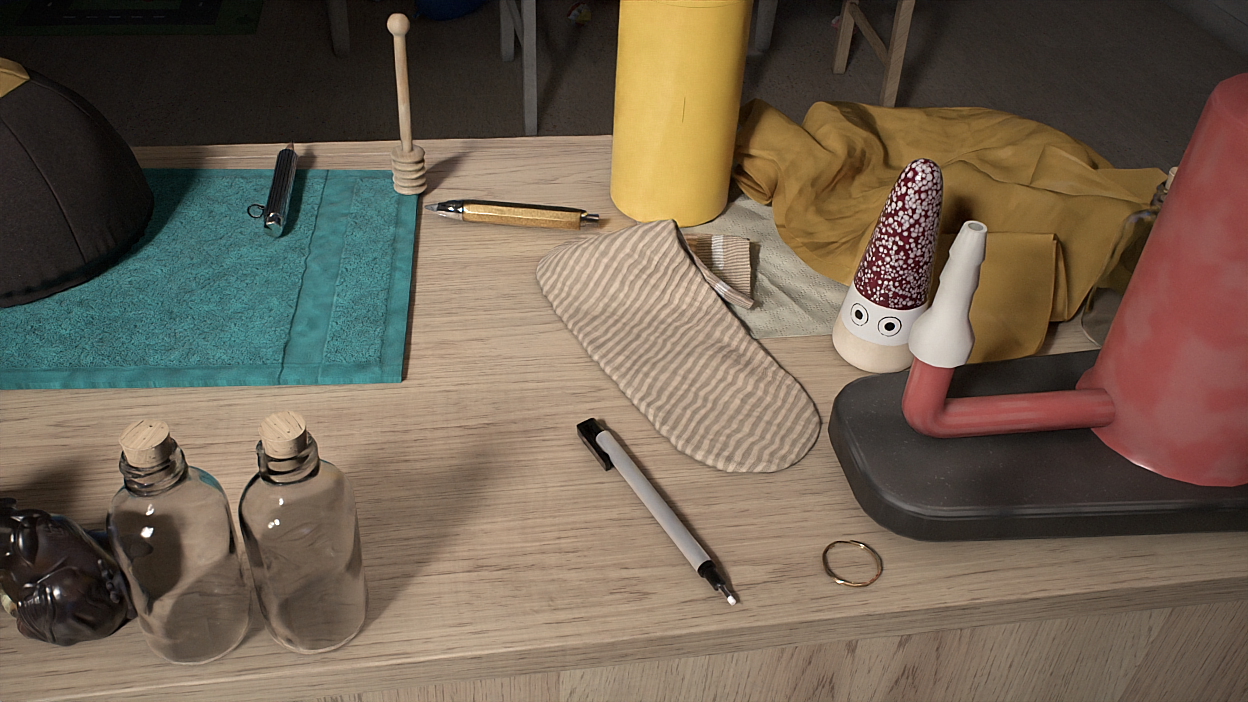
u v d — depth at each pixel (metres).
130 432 0.353
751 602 0.439
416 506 0.470
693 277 0.580
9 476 0.471
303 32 2.957
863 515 0.480
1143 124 2.790
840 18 2.860
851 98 2.821
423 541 0.455
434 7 2.992
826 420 0.528
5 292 0.545
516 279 0.608
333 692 0.413
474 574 0.442
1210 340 0.438
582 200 0.679
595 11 3.192
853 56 3.035
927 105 2.812
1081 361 0.537
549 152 0.725
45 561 0.396
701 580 0.446
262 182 0.666
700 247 0.628
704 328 0.569
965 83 2.932
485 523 0.464
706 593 0.441
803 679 0.483
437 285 0.599
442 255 0.622
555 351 0.559
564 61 2.905
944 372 0.452
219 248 0.608
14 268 0.543
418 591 0.434
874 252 0.524
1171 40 3.250
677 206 0.643
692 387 0.535
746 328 0.582
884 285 0.526
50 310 0.556
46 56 2.750
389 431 0.506
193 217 0.631
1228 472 0.472
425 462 0.491
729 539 0.465
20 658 0.401
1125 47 3.190
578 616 0.429
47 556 0.396
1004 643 0.490
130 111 2.548
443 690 0.444
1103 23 3.331
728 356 0.551
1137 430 0.479
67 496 0.464
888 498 0.458
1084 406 0.484
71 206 0.556
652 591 0.441
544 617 0.428
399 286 0.589
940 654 0.488
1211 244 0.423
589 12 3.079
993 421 0.477
